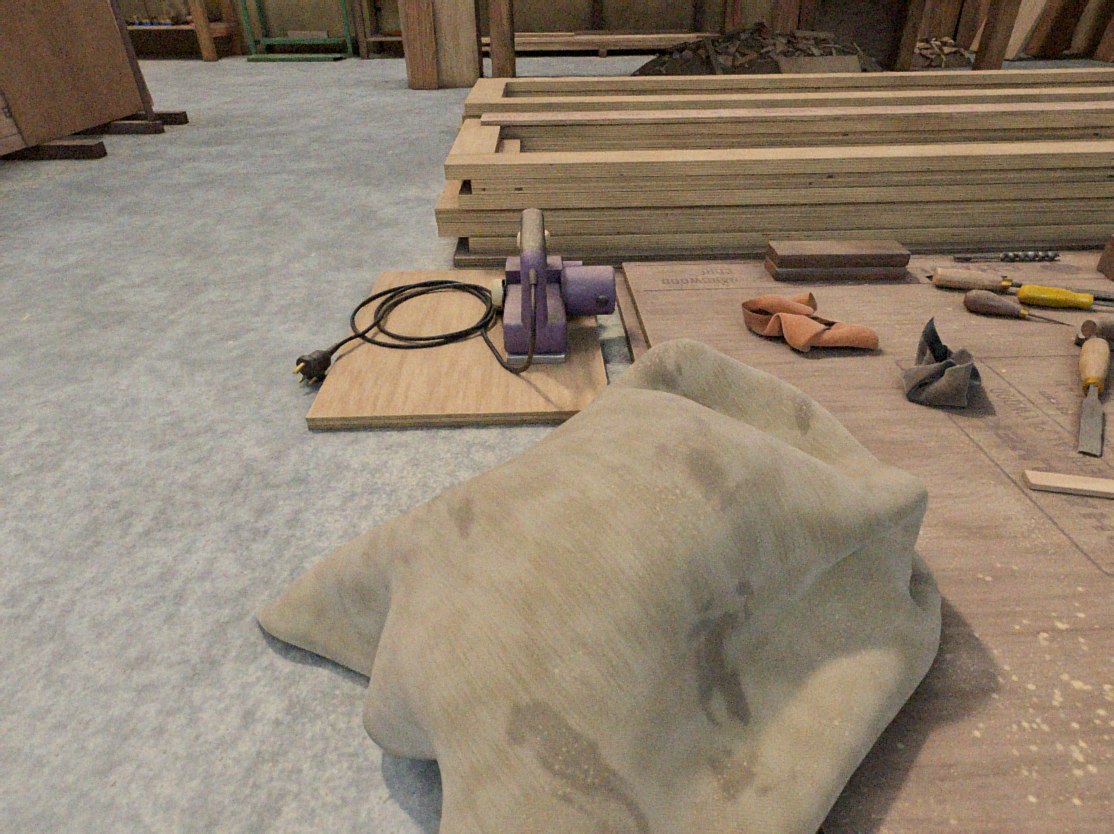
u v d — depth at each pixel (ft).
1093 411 2.543
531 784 1.112
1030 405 2.647
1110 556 1.955
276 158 7.095
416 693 1.267
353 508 2.339
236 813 1.483
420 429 2.752
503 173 3.967
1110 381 2.799
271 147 7.577
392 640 1.423
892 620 1.539
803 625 1.546
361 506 2.347
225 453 2.622
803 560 1.495
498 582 1.303
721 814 1.229
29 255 4.572
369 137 8.043
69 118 7.496
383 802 1.499
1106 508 2.131
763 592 1.476
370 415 2.735
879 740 1.487
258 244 4.741
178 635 1.889
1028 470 2.298
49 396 2.998
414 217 5.267
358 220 5.210
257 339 3.466
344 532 2.237
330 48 17.825
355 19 15.946
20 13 6.942
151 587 2.041
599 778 1.133
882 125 5.101
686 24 17.816
